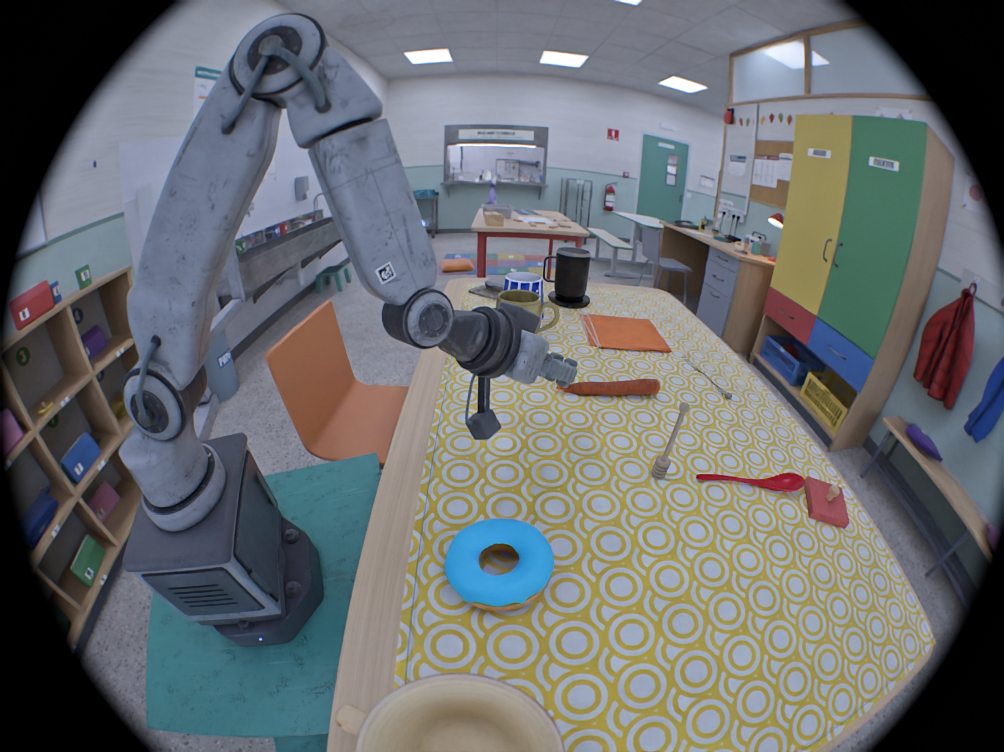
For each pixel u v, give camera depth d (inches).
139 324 6.84
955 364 29.23
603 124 186.80
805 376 71.95
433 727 6.87
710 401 22.40
